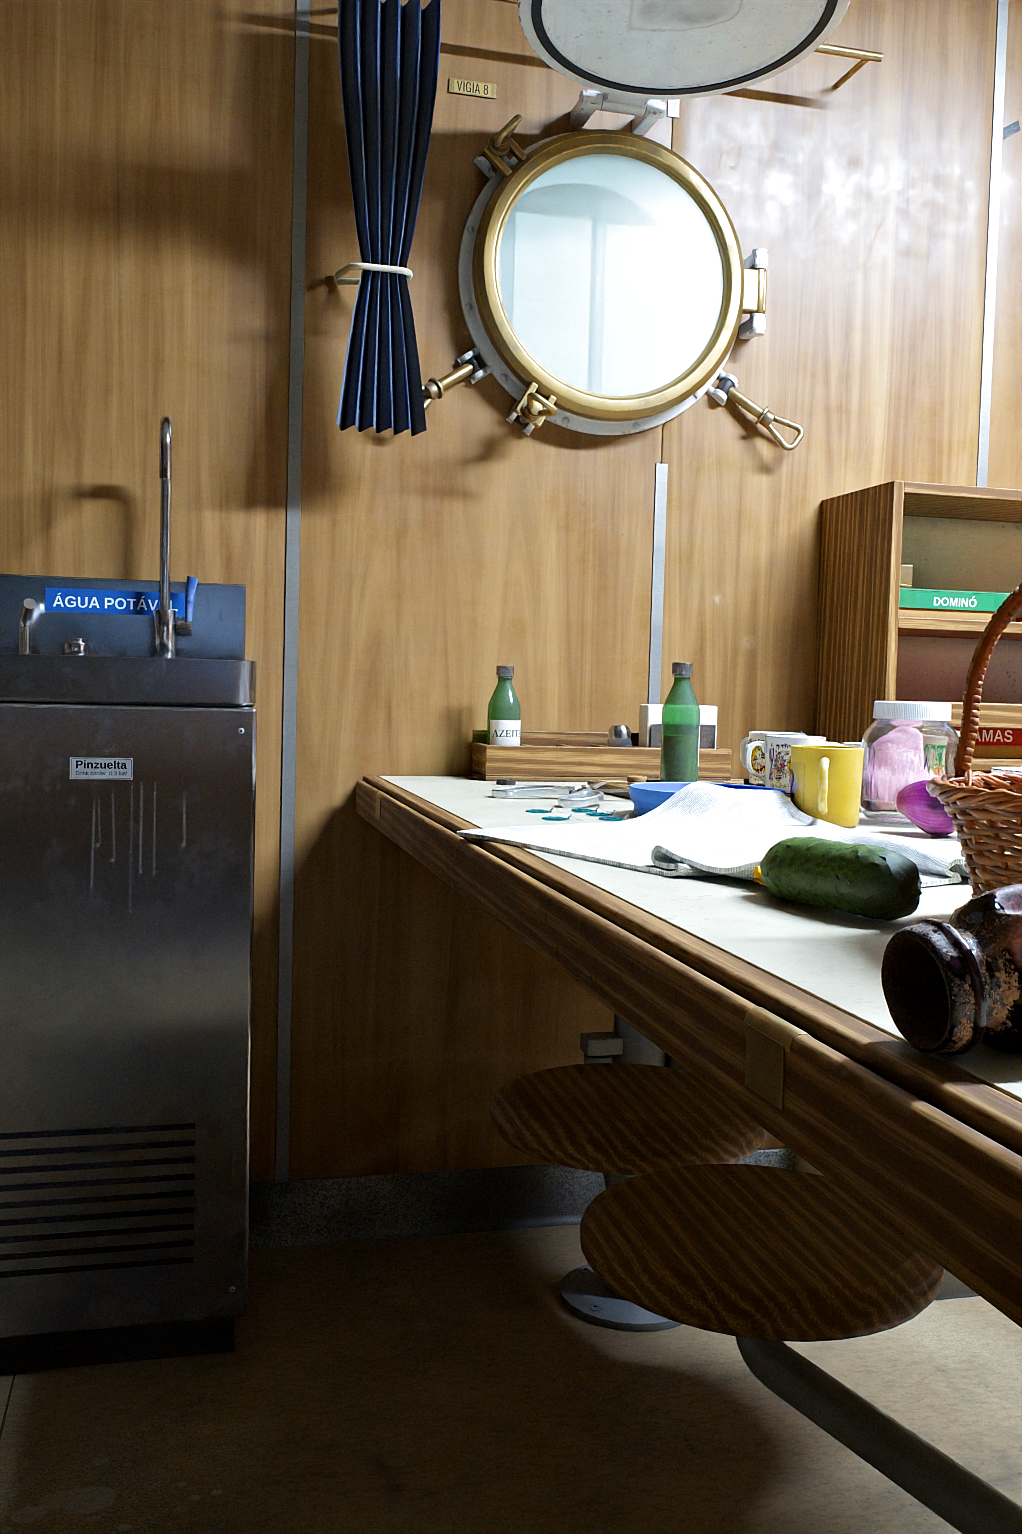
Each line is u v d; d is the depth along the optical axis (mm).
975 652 834
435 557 2105
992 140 2303
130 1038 1678
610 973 843
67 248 1943
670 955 780
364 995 2117
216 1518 1414
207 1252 1718
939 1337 1858
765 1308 982
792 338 2234
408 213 1973
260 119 2000
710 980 703
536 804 1652
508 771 2033
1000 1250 443
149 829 1669
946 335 2305
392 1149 2144
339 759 2085
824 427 2258
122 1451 1531
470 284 2081
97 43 1936
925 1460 947
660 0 1803
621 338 2108
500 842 1241
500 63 2085
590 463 2159
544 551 2149
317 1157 2114
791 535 2254
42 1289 1669
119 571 1987
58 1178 1666
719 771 2120
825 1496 1482
